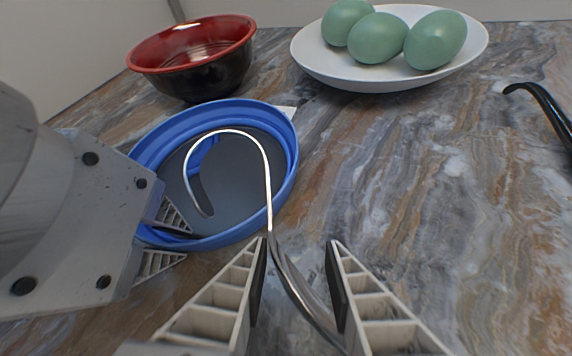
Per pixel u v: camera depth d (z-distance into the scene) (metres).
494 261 0.140
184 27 0.354
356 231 0.167
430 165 0.193
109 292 0.101
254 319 0.069
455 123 0.220
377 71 0.287
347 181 0.197
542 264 0.135
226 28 0.352
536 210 0.156
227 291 0.069
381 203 0.178
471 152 0.195
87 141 0.091
